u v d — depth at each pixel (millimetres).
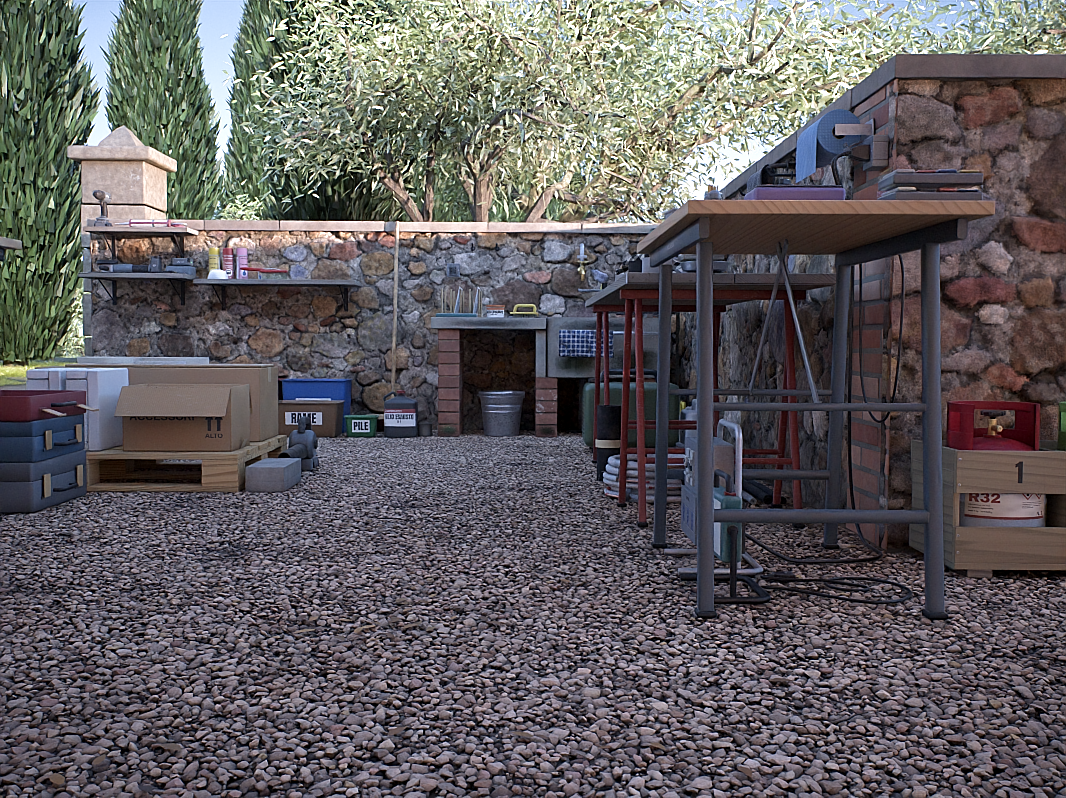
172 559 2684
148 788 1289
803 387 3677
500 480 4211
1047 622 2112
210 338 6637
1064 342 2809
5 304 15235
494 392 6186
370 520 3220
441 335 6144
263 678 1720
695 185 9212
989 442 2582
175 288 6443
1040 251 2816
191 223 6570
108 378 3986
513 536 3005
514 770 1363
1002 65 2752
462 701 1621
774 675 1749
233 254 6604
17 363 15699
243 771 1365
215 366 4321
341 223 6577
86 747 1429
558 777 1368
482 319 6122
